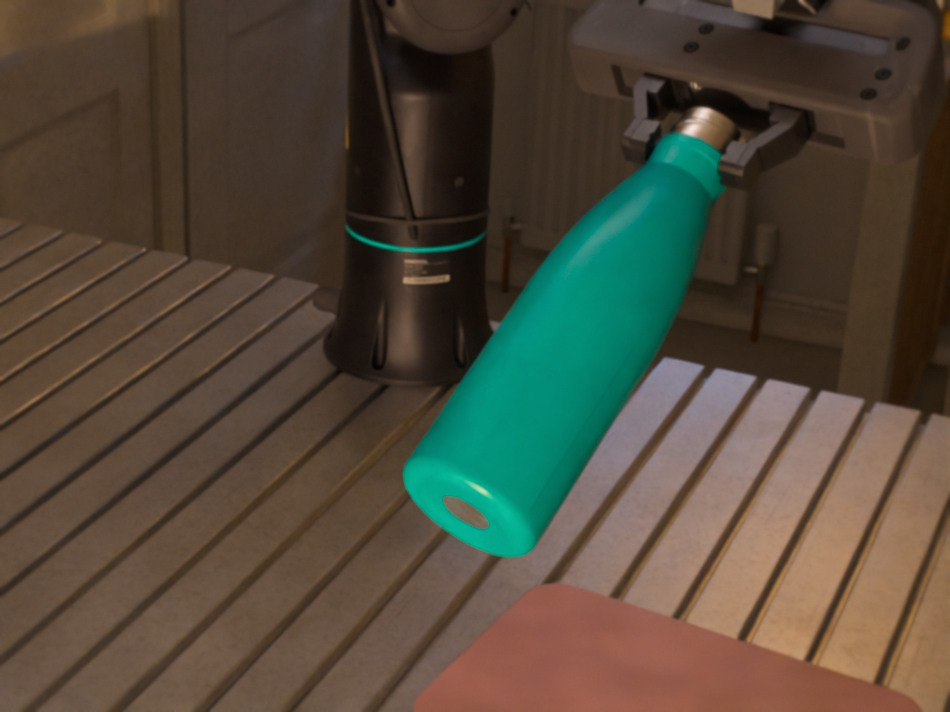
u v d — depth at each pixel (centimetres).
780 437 158.9
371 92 156.5
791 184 388.2
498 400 87.0
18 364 164.9
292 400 161.0
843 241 388.8
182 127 309.7
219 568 136.2
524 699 123.1
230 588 133.9
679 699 123.9
